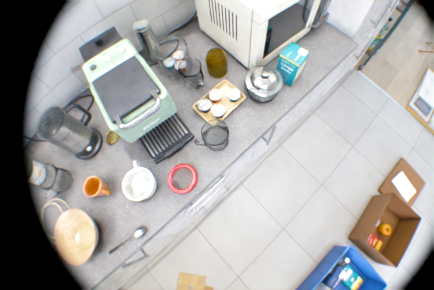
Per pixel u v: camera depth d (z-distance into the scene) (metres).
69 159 0.584
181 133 0.575
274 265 1.260
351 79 1.860
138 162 0.589
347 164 1.536
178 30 0.806
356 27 0.767
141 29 0.590
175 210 0.540
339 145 1.596
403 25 2.261
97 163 0.583
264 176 1.488
